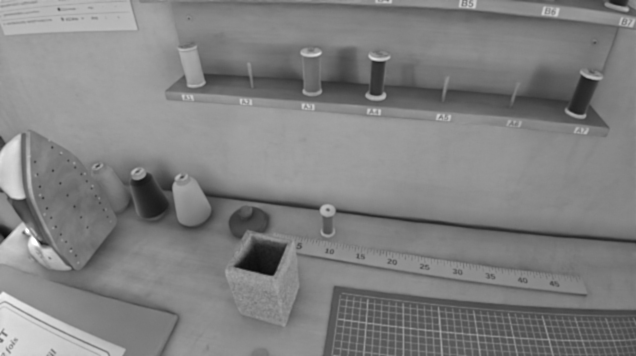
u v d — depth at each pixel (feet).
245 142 1.885
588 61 1.264
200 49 1.547
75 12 1.568
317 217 2.005
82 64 1.760
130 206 2.088
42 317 1.431
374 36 1.375
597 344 1.330
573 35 1.220
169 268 1.728
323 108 1.381
